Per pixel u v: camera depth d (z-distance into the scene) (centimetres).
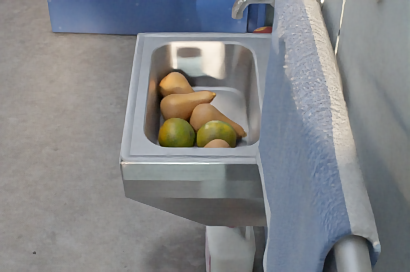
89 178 205.6
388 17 62.9
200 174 104.0
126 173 103.9
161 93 128.7
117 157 212.9
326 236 39.2
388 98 64.0
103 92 238.9
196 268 179.4
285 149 54.7
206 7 252.0
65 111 230.7
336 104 47.0
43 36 268.8
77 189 201.9
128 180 105.6
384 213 65.1
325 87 48.4
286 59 55.9
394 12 60.6
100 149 215.8
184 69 131.9
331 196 40.5
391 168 62.9
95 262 180.4
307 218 46.2
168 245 185.6
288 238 56.1
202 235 188.5
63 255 182.0
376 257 39.6
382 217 65.8
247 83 130.4
